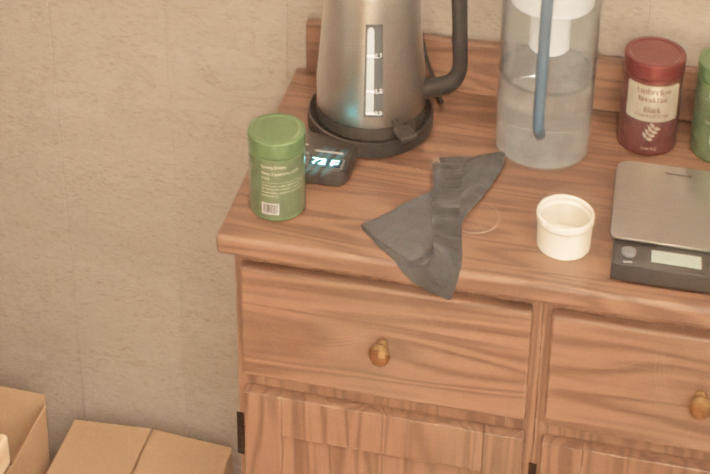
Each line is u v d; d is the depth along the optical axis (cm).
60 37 227.8
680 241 177.0
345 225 184.7
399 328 184.3
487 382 184.8
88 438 247.3
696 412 176.5
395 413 191.2
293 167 182.4
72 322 251.8
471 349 183.2
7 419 249.4
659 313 173.0
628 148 200.4
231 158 230.3
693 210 182.6
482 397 186.0
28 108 234.9
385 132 196.7
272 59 221.1
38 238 245.7
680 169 190.5
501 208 188.4
